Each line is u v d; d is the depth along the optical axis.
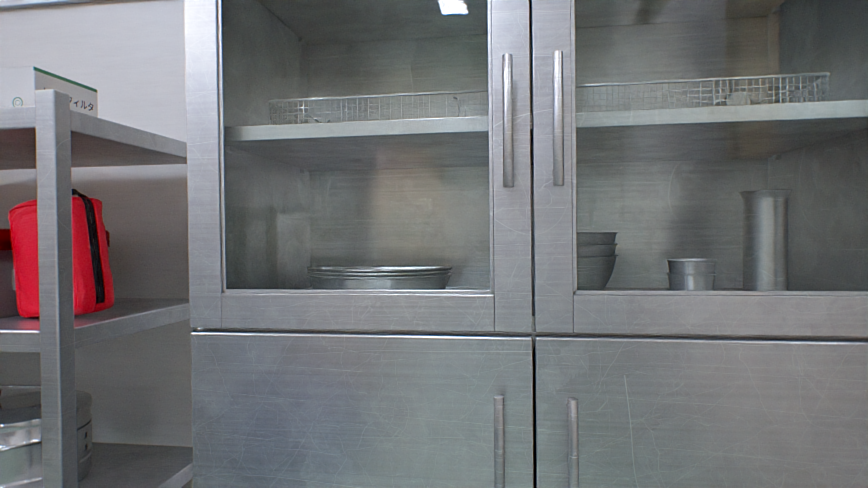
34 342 0.733
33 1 1.188
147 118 1.171
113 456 1.063
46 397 0.729
